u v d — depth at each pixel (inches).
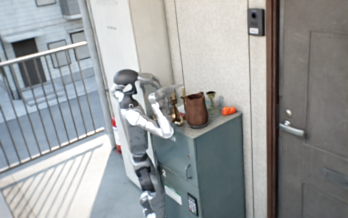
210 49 78.60
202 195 75.79
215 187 78.00
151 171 84.48
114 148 145.50
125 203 110.72
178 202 84.79
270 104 68.75
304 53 60.18
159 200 77.25
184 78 91.03
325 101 59.98
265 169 77.40
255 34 65.24
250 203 86.30
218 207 80.73
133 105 71.07
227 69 76.27
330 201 66.63
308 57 59.66
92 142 153.13
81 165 135.99
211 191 77.45
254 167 80.27
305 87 62.42
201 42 80.33
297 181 71.97
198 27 79.37
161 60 91.17
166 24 89.26
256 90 71.30
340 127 59.34
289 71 64.07
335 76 56.85
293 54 62.08
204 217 78.34
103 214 107.07
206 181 75.39
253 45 67.79
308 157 67.40
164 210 79.24
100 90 133.52
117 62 96.20
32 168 138.55
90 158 140.21
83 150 147.27
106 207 110.04
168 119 66.12
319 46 57.34
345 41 53.49
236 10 68.25
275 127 70.57
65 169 134.69
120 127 111.15
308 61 59.94
